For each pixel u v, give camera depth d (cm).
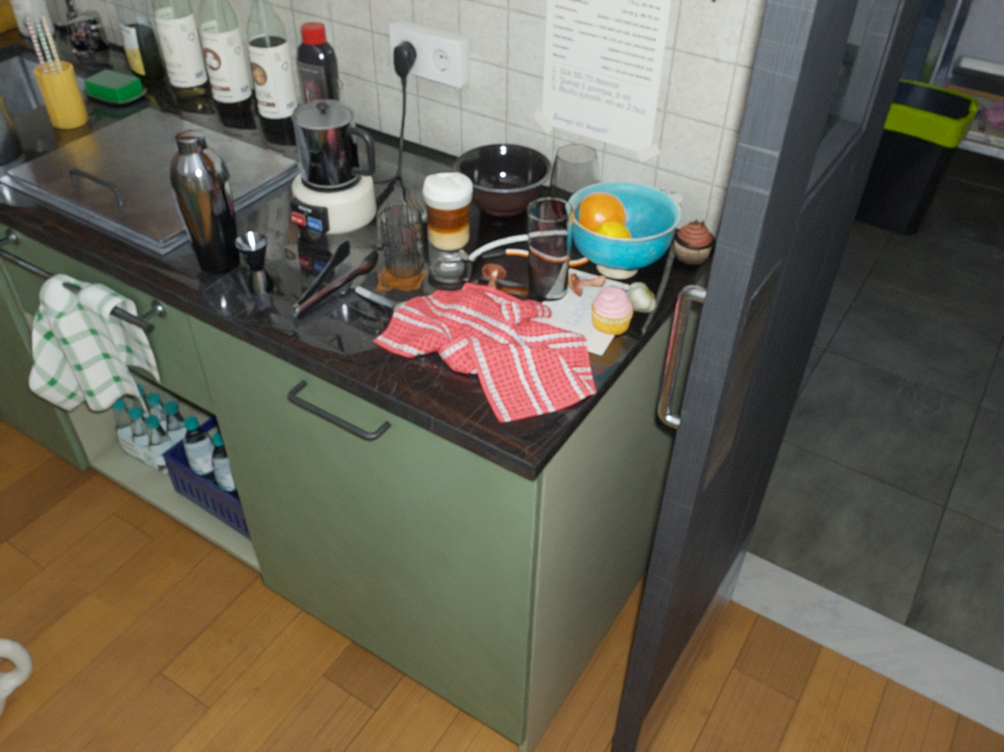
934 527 217.8
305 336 128.1
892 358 266.2
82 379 160.5
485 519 126.4
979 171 354.7
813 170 99.2
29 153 168.1
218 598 199.4
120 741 174.3
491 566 132.9
